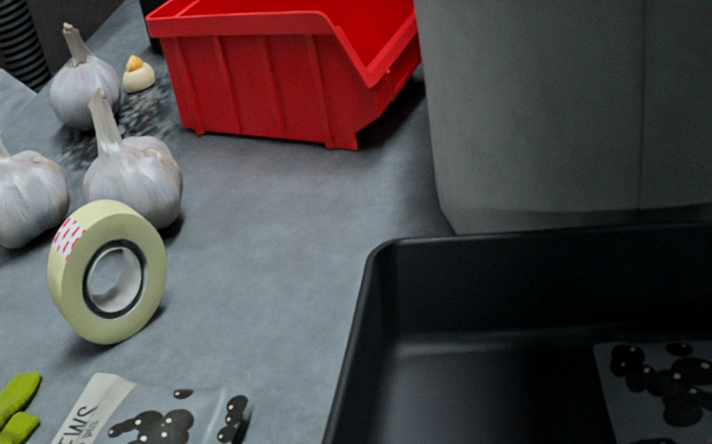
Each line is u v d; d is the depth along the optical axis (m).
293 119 0.424
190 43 0.462
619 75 0.192
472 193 0.277
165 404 0.269
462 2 0.241
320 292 0.314
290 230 0.363
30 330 0.381
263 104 0.438
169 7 0.491
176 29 0.457
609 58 0.192
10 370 0.358
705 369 0.161
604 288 0.203
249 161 0.438
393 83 0.385
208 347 0.316
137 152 0.397
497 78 0.237
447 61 0.267
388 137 0.396
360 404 0.219
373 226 0.336
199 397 0.270
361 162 0.387
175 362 0.317
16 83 1.048
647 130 0.193
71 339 0.360
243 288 0.340
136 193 0.389
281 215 0.377
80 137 0.571
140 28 0.758
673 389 0.163
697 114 0.184
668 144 0.191
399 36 0.394
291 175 0.405
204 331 0.326
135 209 0.390
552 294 0.216
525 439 0.197
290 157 0.422
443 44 0.266
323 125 0.405
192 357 0.315
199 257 0.376
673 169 0.194
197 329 0.329
